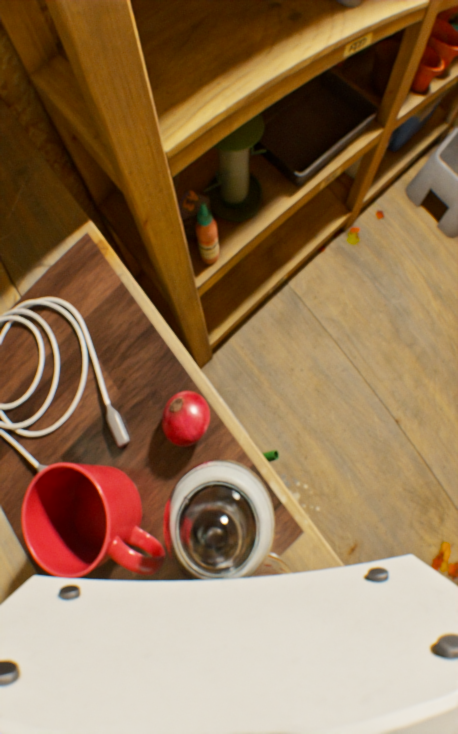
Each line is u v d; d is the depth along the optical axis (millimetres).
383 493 1139
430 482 1131
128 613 77
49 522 306
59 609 77
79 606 79
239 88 442
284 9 479
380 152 952
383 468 1155
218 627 71
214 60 458
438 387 1189
